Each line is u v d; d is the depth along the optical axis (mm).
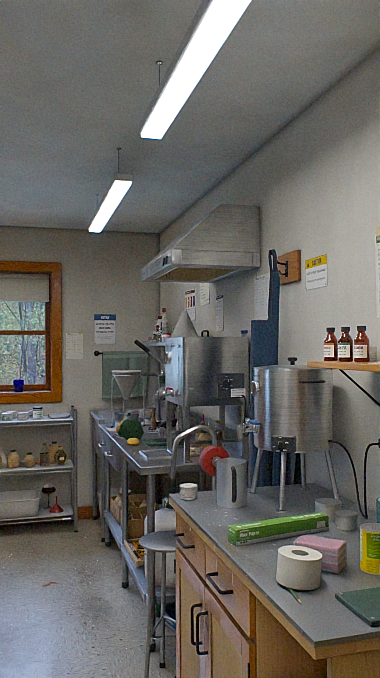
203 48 1498
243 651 1492
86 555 3958
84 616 3059
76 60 1989
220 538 1669
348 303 2095
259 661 1459
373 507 1947
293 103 2350
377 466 1925
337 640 1096
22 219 4441
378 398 1919
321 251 2285
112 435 3638
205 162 3095
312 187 2356
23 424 4689
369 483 1970
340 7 1686
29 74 2088
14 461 4407
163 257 2908
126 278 4939
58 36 1835
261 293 2863
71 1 1650
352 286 2070
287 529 1669
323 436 1988
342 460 2137
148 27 1786
